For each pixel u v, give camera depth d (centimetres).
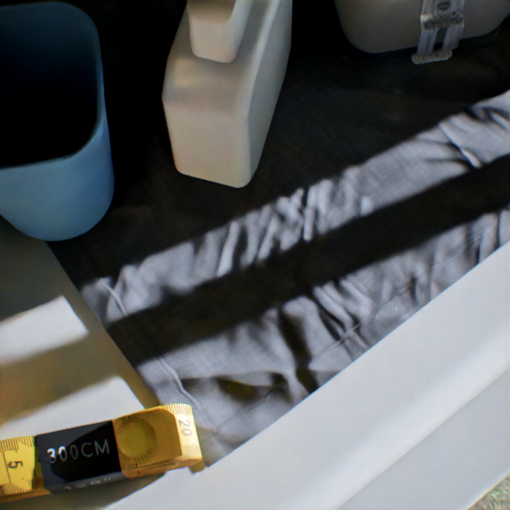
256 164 48.5
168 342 47.3
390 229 48.8
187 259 48.5
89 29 41.0
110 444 44.0
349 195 49.3
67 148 49.8
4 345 47.5
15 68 44.6
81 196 43.8
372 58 50.4
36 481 43.6
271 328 47.5
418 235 48.7
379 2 45.5
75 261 48.5
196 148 45.1
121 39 51.8
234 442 46.0
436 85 50.9
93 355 47.3
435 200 49.2
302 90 50.9
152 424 43.7
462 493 46.9
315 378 46.8
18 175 39.7
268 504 45.3
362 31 47.4
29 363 47.2
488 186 49.3
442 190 49.3
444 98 50.7
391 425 46.4
